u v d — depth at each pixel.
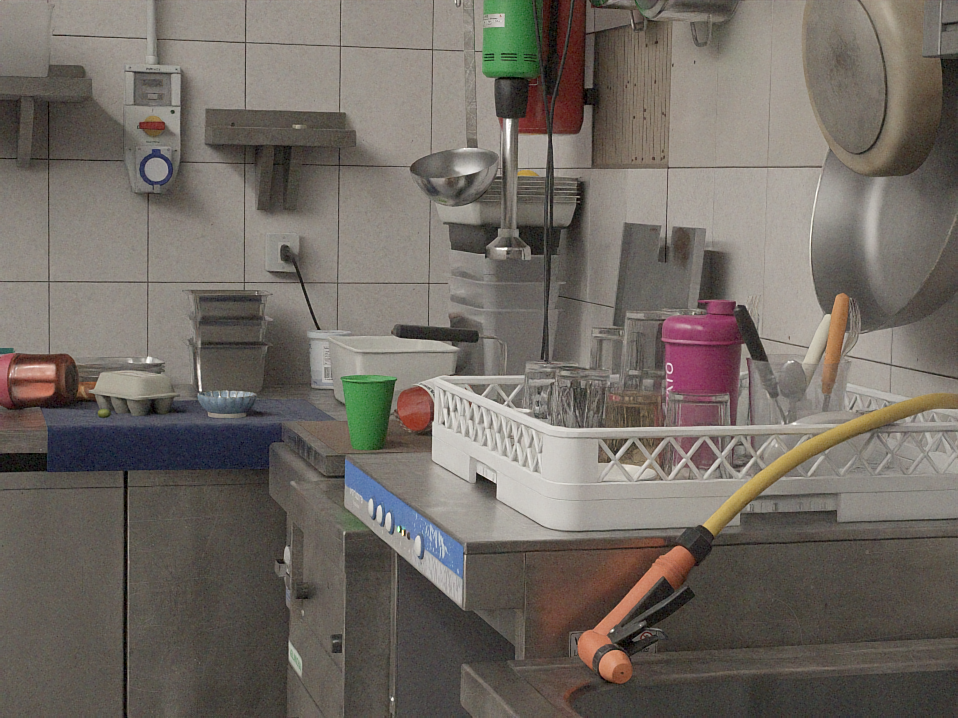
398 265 4.128
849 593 1.886
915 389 2.366
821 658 1.832
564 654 1.812
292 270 4.026
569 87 3.464
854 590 1.887
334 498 2.652
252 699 3.422
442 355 3.540
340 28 4.046
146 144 3.920
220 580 3.385
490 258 3.374
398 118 4.096
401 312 4.140
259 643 3.415
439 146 4.126
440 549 1.864
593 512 1.841
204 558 3.374
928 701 1.826
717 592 1.848
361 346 3.794
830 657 1.836
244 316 3.833
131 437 3.285
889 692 1.814
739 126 2.892
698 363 2.087
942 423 1.938
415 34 4.088
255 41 4.000
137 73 3.925
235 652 3.405
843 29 2.173
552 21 3.411
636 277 3.159
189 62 3.967
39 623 3.308
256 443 3.339
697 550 1.796
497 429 2.024
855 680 1.804
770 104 2.781
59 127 3.911
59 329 3.950
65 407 3.535
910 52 2.075
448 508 1.956
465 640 2.360
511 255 3.439
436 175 3.425
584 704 1.714
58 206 3.925
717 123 2.975
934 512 1.942
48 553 3.300
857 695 1.806
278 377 4.082
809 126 2.655
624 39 3.401
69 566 3.312
